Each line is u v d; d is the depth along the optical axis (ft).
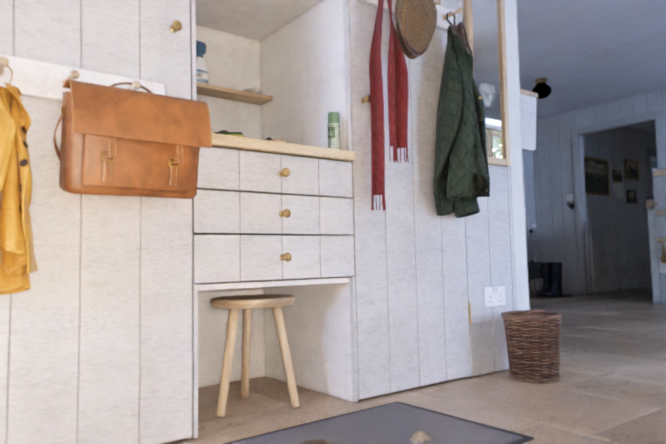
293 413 6.195
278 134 8.091
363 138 6.918
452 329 7.651
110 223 5.043
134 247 5.155
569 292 23.928
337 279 6.612
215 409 6.447
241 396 6.935
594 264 23.474
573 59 17.800
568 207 24.048
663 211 18.627
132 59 5.264
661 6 14.221
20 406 4.542
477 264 8.061
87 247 4.914
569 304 19.108
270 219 6.040
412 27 6.999
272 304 6.188
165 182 4.940
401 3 6.872
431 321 7.418
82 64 4.999
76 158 4.554
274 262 6.034
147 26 5.373
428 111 7.658
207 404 6.682
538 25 15.103
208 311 7.763
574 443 5.070
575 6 14.035
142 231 5.208
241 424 5.831
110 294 5.002
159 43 5.432
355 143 6.835
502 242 8.442
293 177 6.256
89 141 4.528
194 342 5.438
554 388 7.141
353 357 6.620
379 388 6.801
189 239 5.476
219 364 7.810
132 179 4.766
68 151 4.534
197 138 4.948
